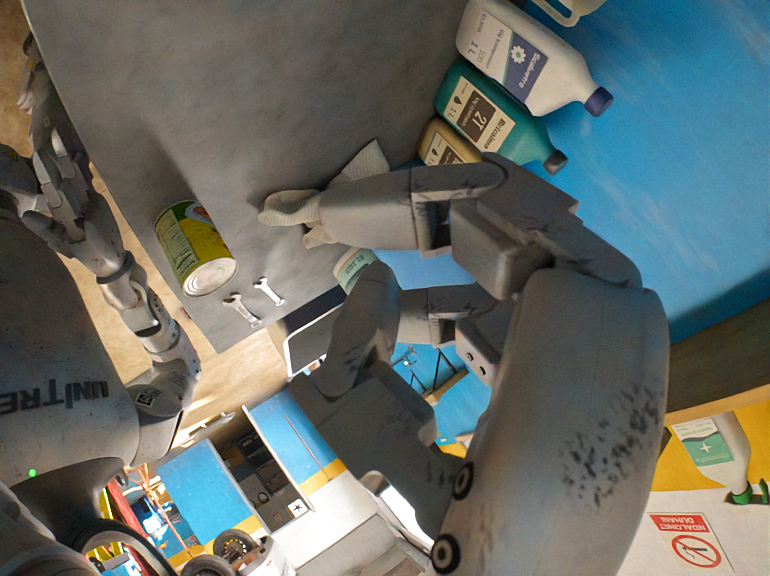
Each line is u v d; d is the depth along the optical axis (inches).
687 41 13.15
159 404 14.56
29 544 2.71
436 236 4.88
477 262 4.05
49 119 16.19
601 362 2.43
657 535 31.35
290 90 15.77
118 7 7.86
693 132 15.58
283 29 12.66
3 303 9.50
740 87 12.10
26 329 9.76
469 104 21.36
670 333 22.64
